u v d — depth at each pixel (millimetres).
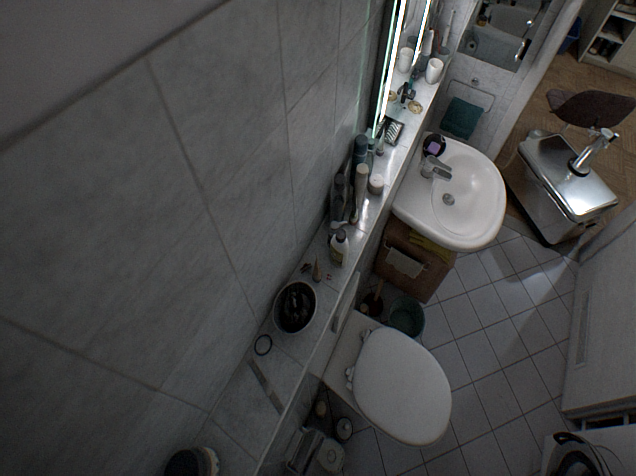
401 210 1515
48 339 303
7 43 210
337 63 748
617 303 1627
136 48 298
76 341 335
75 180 278
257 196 611
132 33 289
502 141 1950
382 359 1441
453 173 1770
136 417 489
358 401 1344
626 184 2689
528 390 1741
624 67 3600
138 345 435
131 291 388
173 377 553
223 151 465
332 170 1018
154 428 552
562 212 2067
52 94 246
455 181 1754
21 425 304
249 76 459
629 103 2157
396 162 1320
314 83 668
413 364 1435
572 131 3065
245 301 737
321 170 916
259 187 606
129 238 358
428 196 1575
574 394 1628
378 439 1582
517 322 1967
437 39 1811
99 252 326
